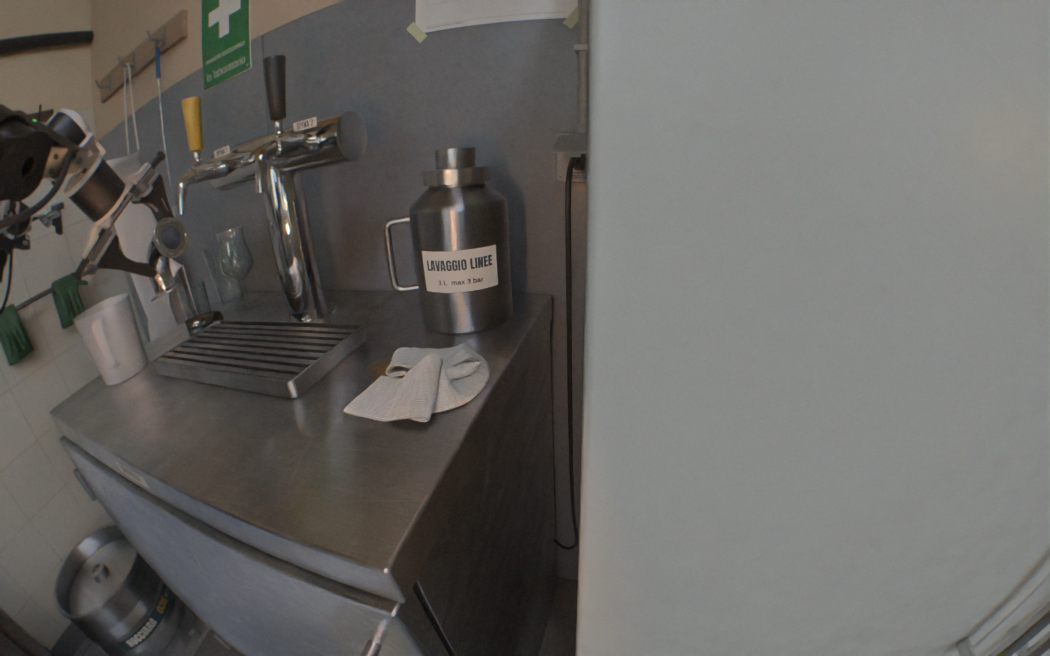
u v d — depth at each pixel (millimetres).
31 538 560
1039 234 96
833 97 99
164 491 320
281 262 592
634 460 187
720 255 135
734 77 104
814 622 243
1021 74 69
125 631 623
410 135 657
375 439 392
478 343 583
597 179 129
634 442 182
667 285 144
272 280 869
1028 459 147
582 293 771
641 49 104
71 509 746
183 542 366
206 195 767
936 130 94
